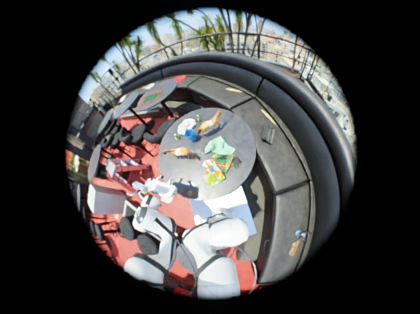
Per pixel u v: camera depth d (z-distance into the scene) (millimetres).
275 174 746
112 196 1331
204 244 229
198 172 669
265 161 809
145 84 2151
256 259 761
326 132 436
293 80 574
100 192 1057
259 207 1071
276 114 970
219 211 535
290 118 796
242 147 680
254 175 1241
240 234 242
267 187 933
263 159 821
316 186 564
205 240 244
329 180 428
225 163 626
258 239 897
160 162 755
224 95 1216
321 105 424
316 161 578
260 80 932
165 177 697
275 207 658
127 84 2150
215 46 1662
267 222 803
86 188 1764
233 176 618
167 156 763
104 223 1133
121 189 1814
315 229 414
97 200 950
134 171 1924
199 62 1400
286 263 365
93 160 1120
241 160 647
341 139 305
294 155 764
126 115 2626
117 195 1464
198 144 751
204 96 1335
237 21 793
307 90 497
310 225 469
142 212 274
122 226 867
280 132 879
